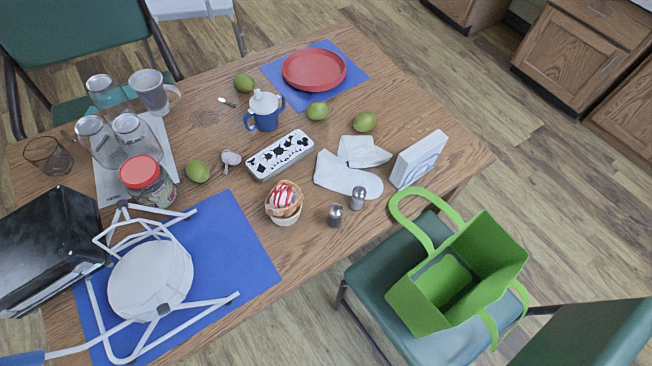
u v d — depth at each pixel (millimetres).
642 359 1429
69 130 1028
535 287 1571
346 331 1446
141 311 728
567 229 1731
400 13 2652
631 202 1828
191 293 792
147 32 1441
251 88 1107
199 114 1078
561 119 2126
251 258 840
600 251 1675
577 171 1922
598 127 2037
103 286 793
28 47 1278
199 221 886
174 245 685
